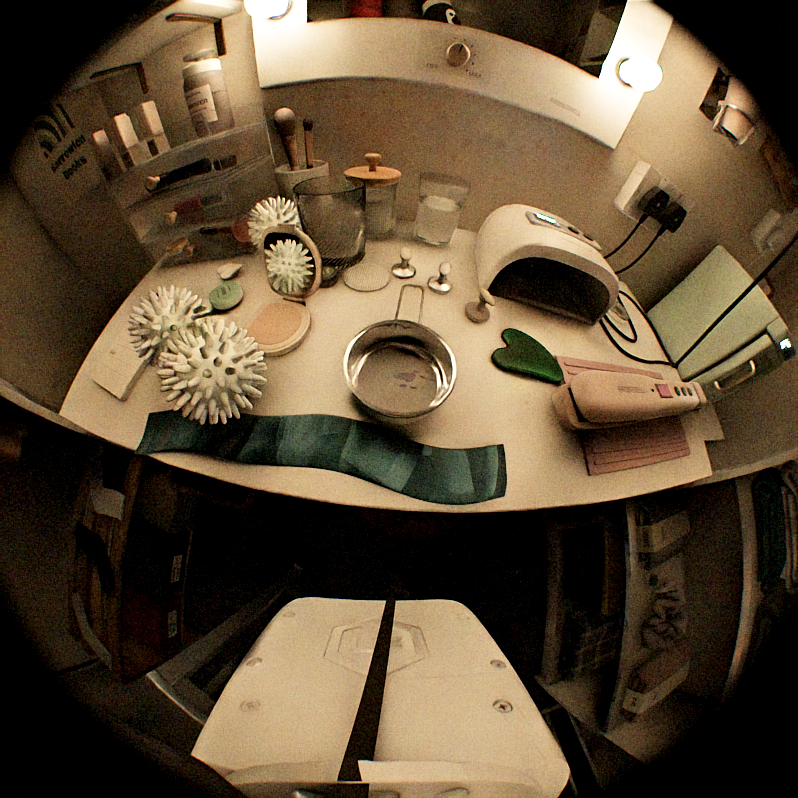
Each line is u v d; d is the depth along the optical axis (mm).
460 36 88
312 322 212
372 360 195
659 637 202
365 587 647
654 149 136
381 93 174
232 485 755
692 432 194
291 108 182
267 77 121
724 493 286
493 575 687
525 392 196
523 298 255
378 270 253
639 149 149
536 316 250
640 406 136
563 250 184
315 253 175
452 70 126
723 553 220
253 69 119
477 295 254
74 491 341
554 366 207
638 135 133
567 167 220
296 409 169
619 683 191
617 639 397
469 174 267
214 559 611
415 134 223
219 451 144
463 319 231
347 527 742
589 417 142
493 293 255
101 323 465
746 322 147
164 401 158
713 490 327
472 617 74
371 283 240
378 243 292
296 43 91
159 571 387
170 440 142
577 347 234
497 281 264
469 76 129
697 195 150
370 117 203
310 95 169
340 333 208
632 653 232
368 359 195
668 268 297
